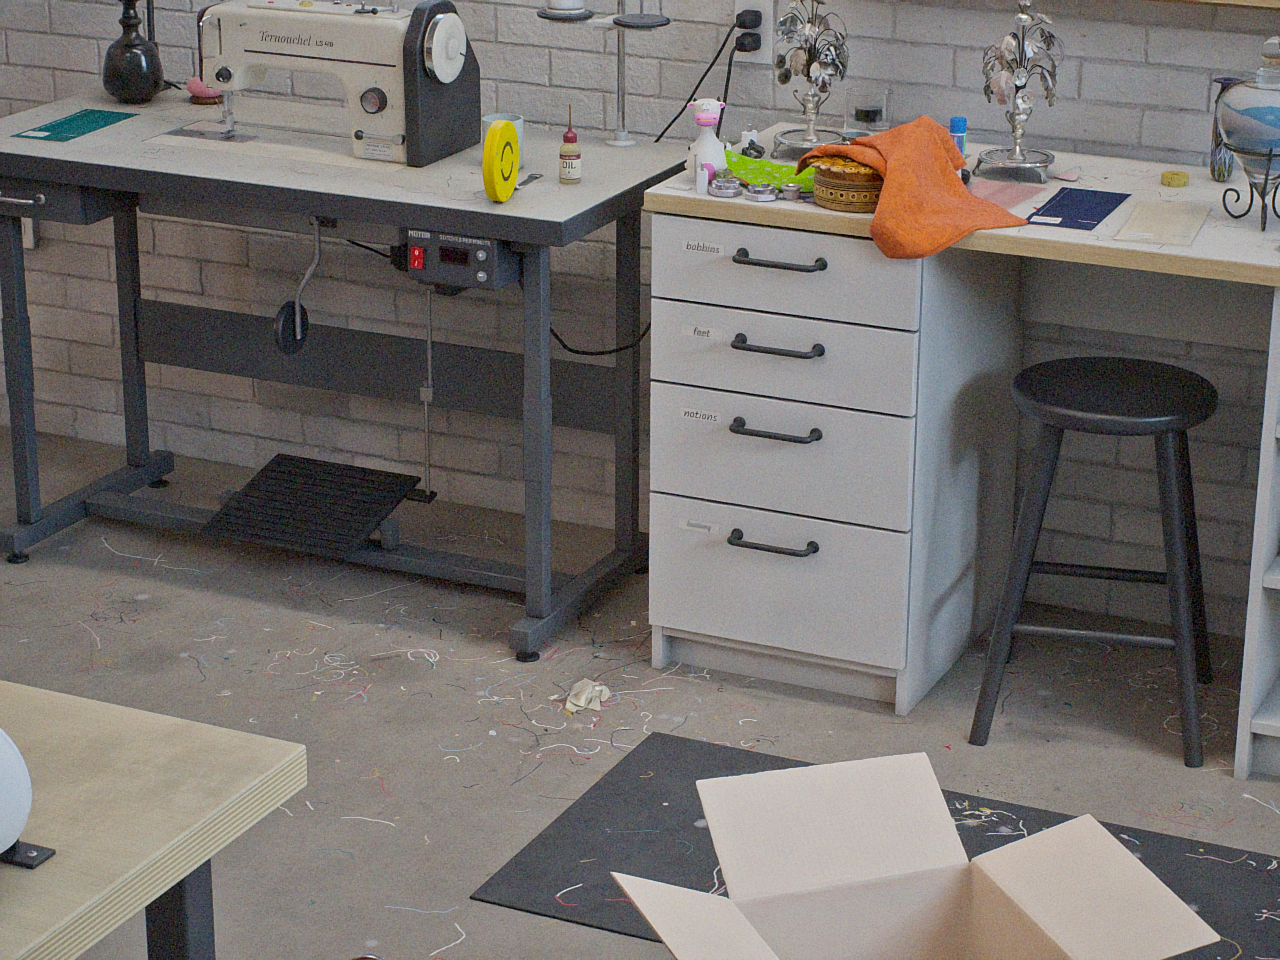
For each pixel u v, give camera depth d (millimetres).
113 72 5092
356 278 5333
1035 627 4338
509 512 5346
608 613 4880
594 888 3928
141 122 4989
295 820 4129
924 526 4432
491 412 5025
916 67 4738
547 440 4599
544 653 4714
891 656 4444
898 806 3364
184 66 5352
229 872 3976
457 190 4541
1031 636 4342
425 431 5007
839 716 4485
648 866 3991
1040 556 4912
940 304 4341
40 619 4837
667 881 3949
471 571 4906
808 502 4424
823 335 4326
